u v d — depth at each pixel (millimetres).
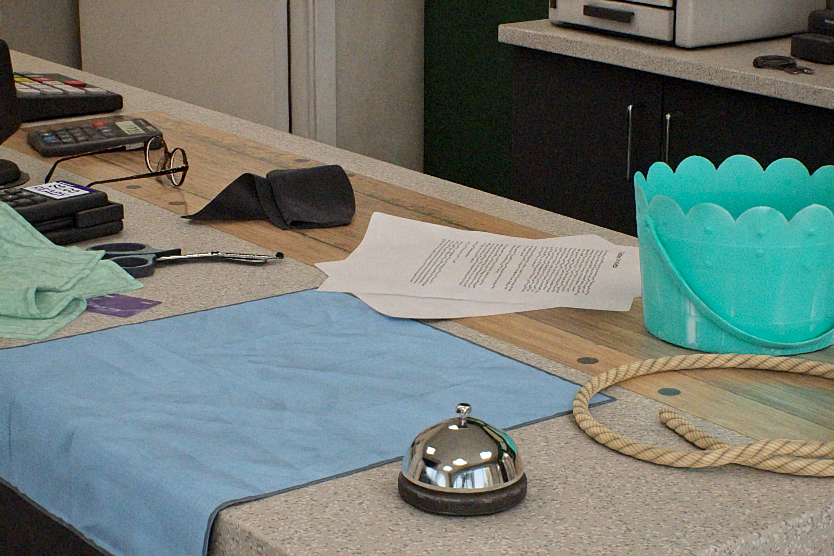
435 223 1932
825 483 1274
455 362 1510
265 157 2223
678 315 1542
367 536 1189
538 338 1571
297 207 1927
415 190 2071
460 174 4492
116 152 2246
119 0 4875
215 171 2153
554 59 3485
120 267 1734
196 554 1239
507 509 1230
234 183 1941
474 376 1478
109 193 2053
